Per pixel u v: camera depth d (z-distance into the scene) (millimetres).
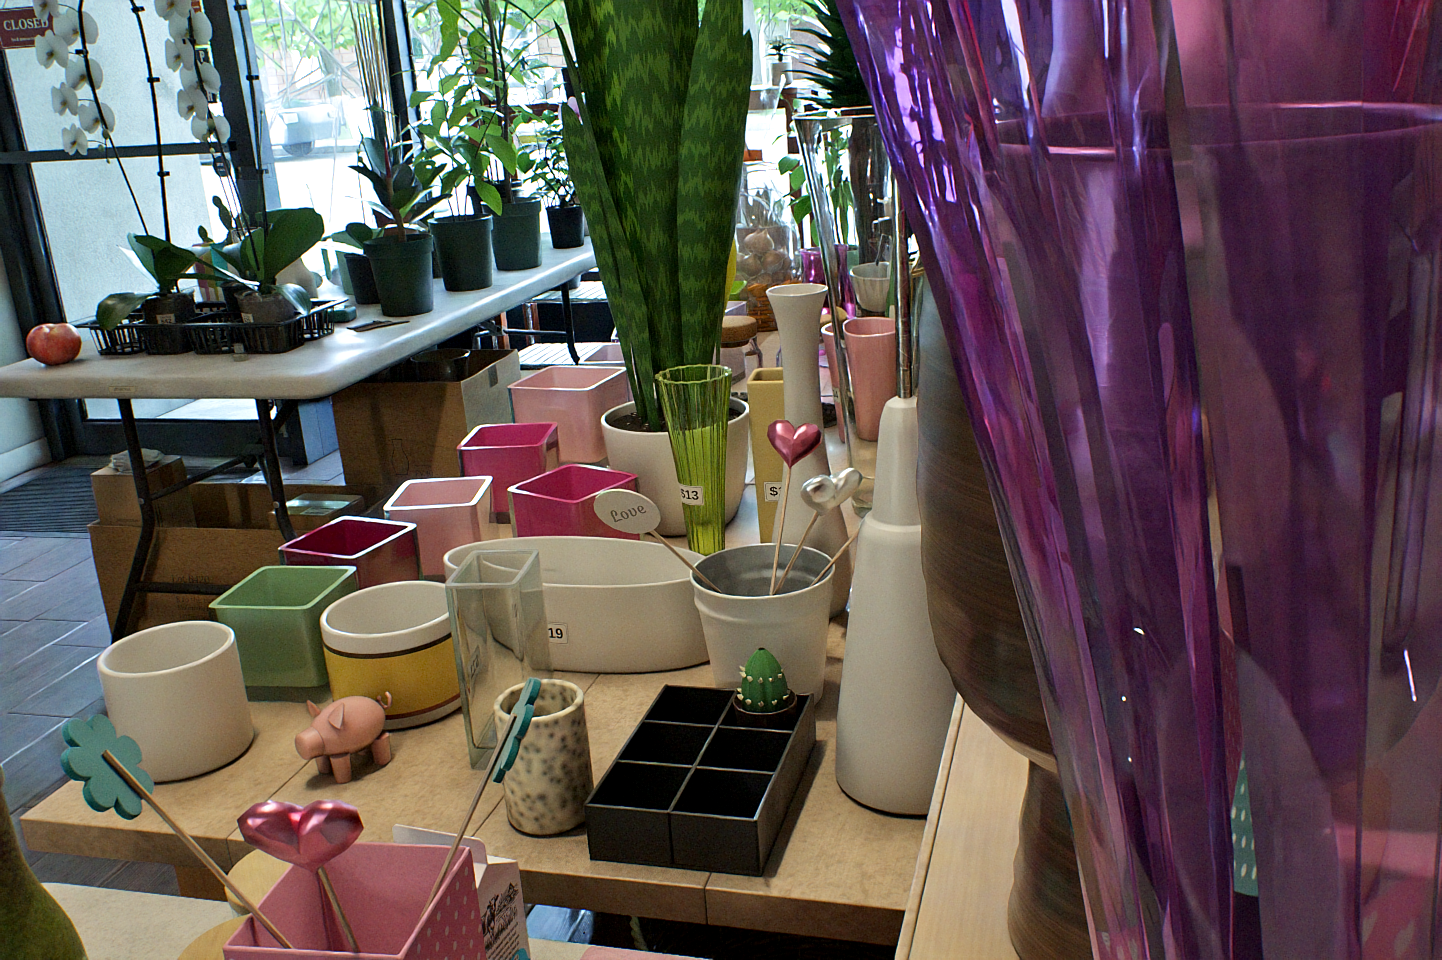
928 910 406
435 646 1079
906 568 880
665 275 1403
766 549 1120
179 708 1016
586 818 883
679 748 983
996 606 316
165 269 2675
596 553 1250
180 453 4751
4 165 4552
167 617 2933
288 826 512
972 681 335
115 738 606
